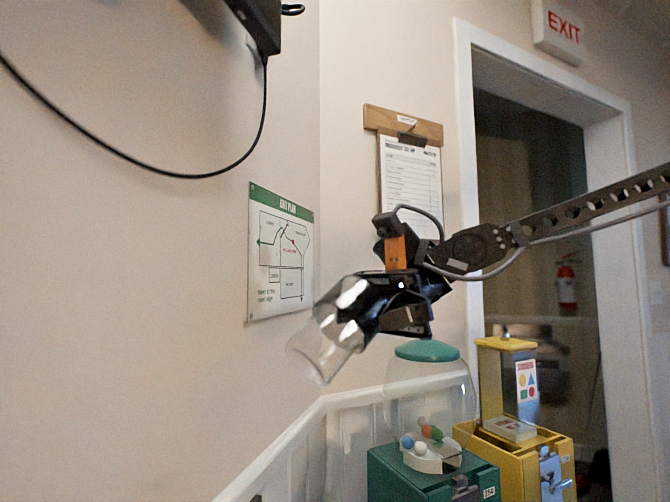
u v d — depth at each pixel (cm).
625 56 172.6
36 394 24.2
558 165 255.4
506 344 76.5
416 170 95.8
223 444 44.2
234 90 49.5
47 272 25.1
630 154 162.0
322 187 84.6
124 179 31.6
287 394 62.7
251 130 53.7
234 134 49.1
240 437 47.9
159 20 36.4
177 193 38.0
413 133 96.5
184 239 38.8
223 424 44.4
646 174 41.1
